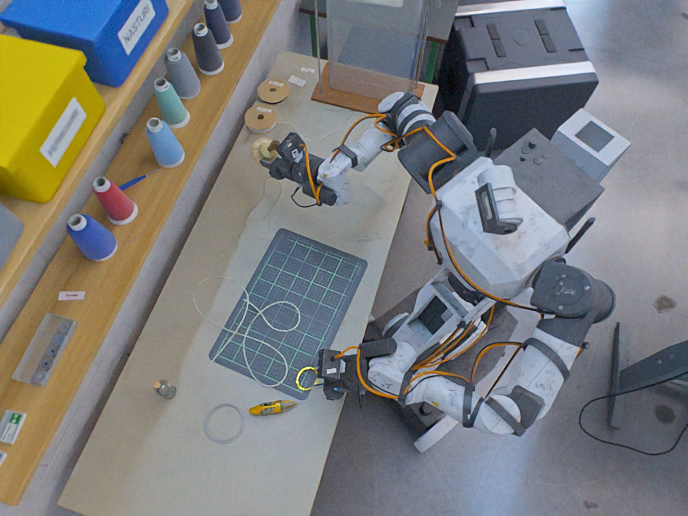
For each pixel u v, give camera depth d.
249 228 1.537
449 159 1.068
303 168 1.316
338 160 1.269
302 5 1.976
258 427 1.296
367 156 1.315
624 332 2.202
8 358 0.920
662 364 1.804
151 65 0.862
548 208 1.008
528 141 1.061
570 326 0.950
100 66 0.781
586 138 2.119
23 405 0.886
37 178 0.696
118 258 1.006
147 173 1.091
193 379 1.345
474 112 2.336
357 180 1.613
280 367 1.358
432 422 1.948
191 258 1.494
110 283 0.983
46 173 0.710
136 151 1.115
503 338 2.053
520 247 0.990
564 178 1.025
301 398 1.324
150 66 0.860
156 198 1.065
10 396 0.892
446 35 1.914
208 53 1.160
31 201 0.734
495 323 2.058
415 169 1.102
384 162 1.643
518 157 1.051
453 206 1.036
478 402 1.037
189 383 1.341
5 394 0.893
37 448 0.856
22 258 0.696
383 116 1.297
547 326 0.972
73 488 1.233
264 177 1.615
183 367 1.359
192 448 1.273
